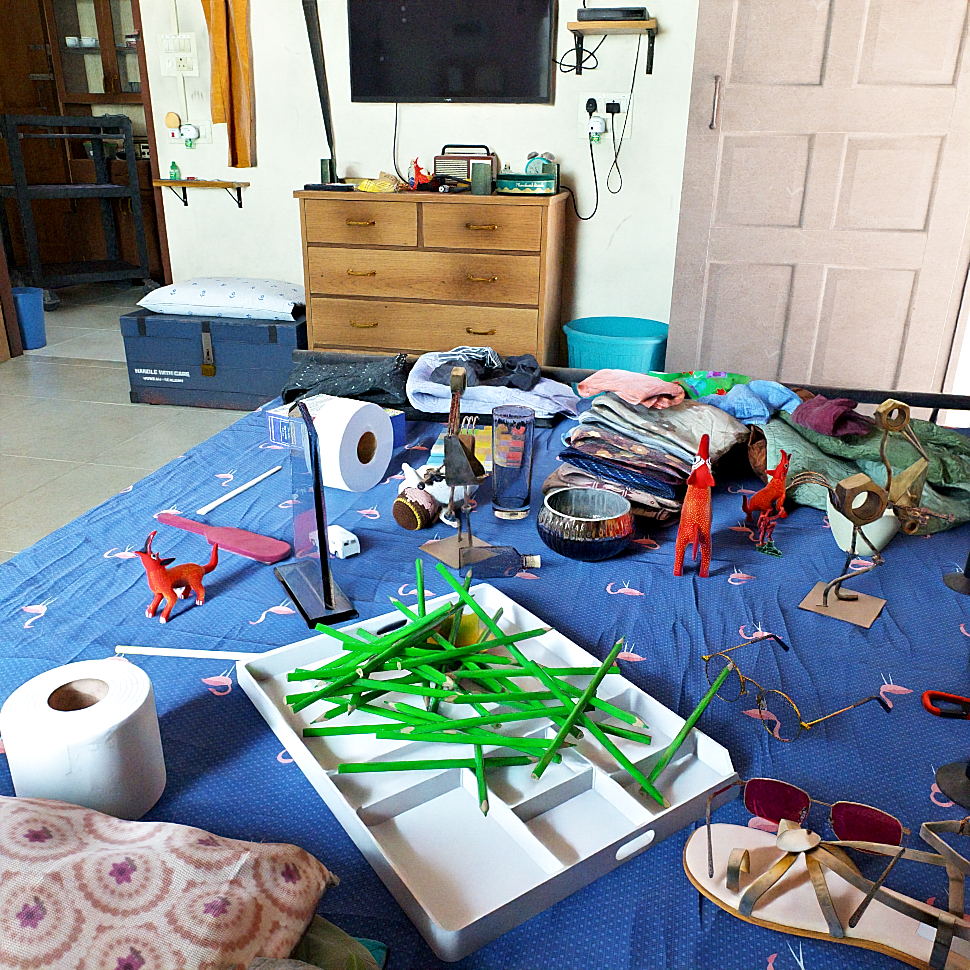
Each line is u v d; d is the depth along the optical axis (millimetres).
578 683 853
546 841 675
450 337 3003
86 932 424
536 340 2939
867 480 962
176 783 733
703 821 700
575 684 851
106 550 1140
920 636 967
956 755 780
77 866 457
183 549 1145
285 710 824
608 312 3282
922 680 888
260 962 293
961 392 2824
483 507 1290
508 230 2827
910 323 2711
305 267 3029
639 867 655
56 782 647
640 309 3251
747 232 2721
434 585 1063
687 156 2680
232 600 1022
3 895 426
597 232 3185
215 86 3191
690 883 641
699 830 679
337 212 2932
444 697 770
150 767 697
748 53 2548
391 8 2992
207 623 973
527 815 692
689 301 2836
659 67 2944
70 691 708
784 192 2661
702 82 2598
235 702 839
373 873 646
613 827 690
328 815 701
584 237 3202
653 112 2999
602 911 617
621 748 780
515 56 2959
